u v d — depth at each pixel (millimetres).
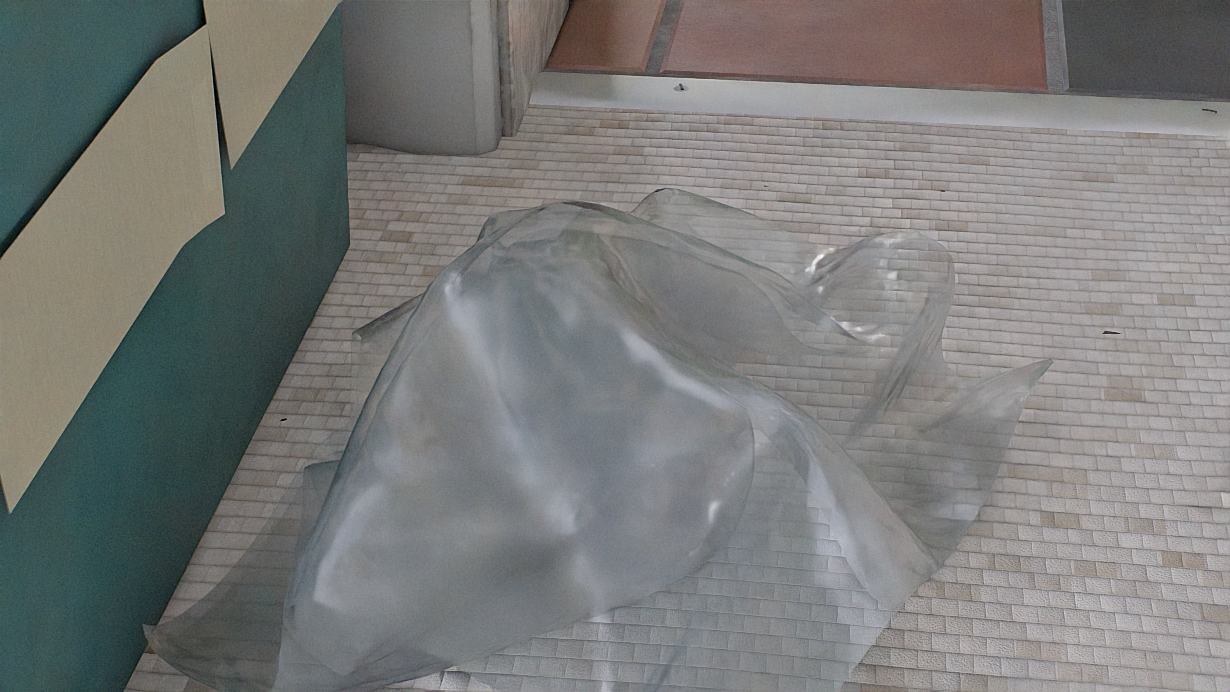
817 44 919
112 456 537
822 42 920
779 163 823
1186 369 696
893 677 568
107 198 511
